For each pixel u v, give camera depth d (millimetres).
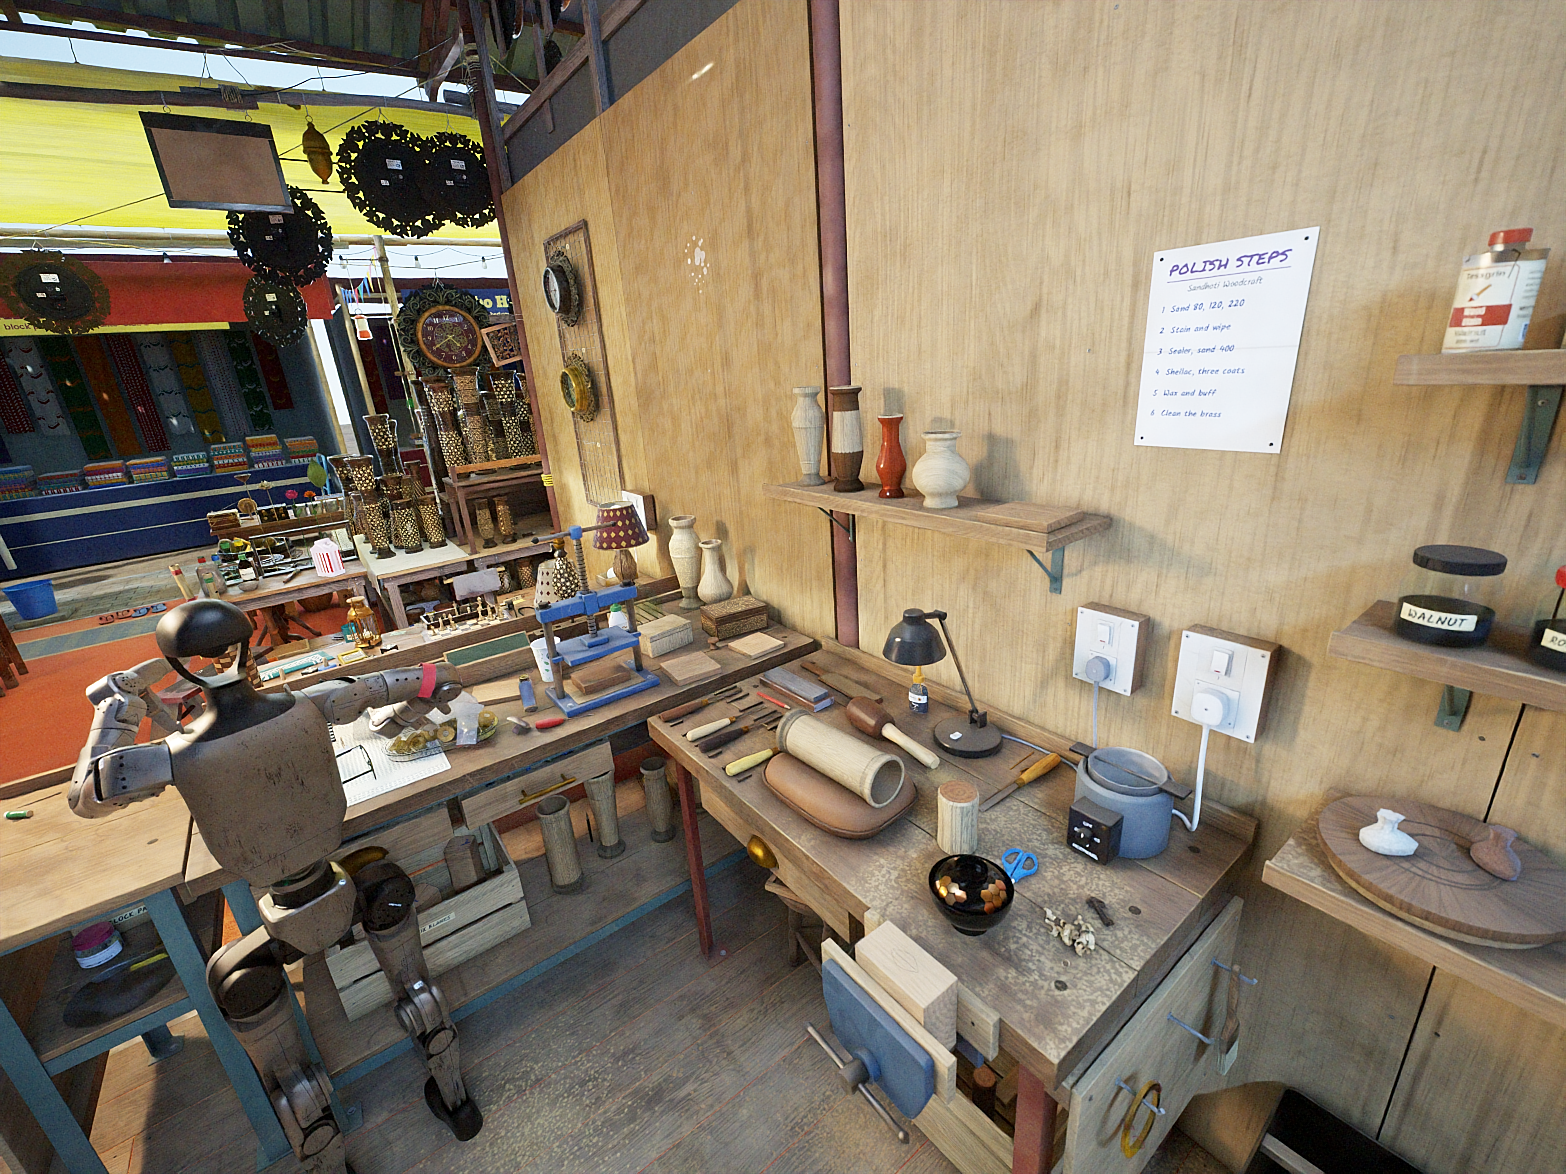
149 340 8701
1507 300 692
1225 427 1024
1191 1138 1403
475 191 3261
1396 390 861
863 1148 1430
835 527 1807
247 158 2769
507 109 3272
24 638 5041
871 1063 917
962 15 1192
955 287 1343
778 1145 1448
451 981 1696
